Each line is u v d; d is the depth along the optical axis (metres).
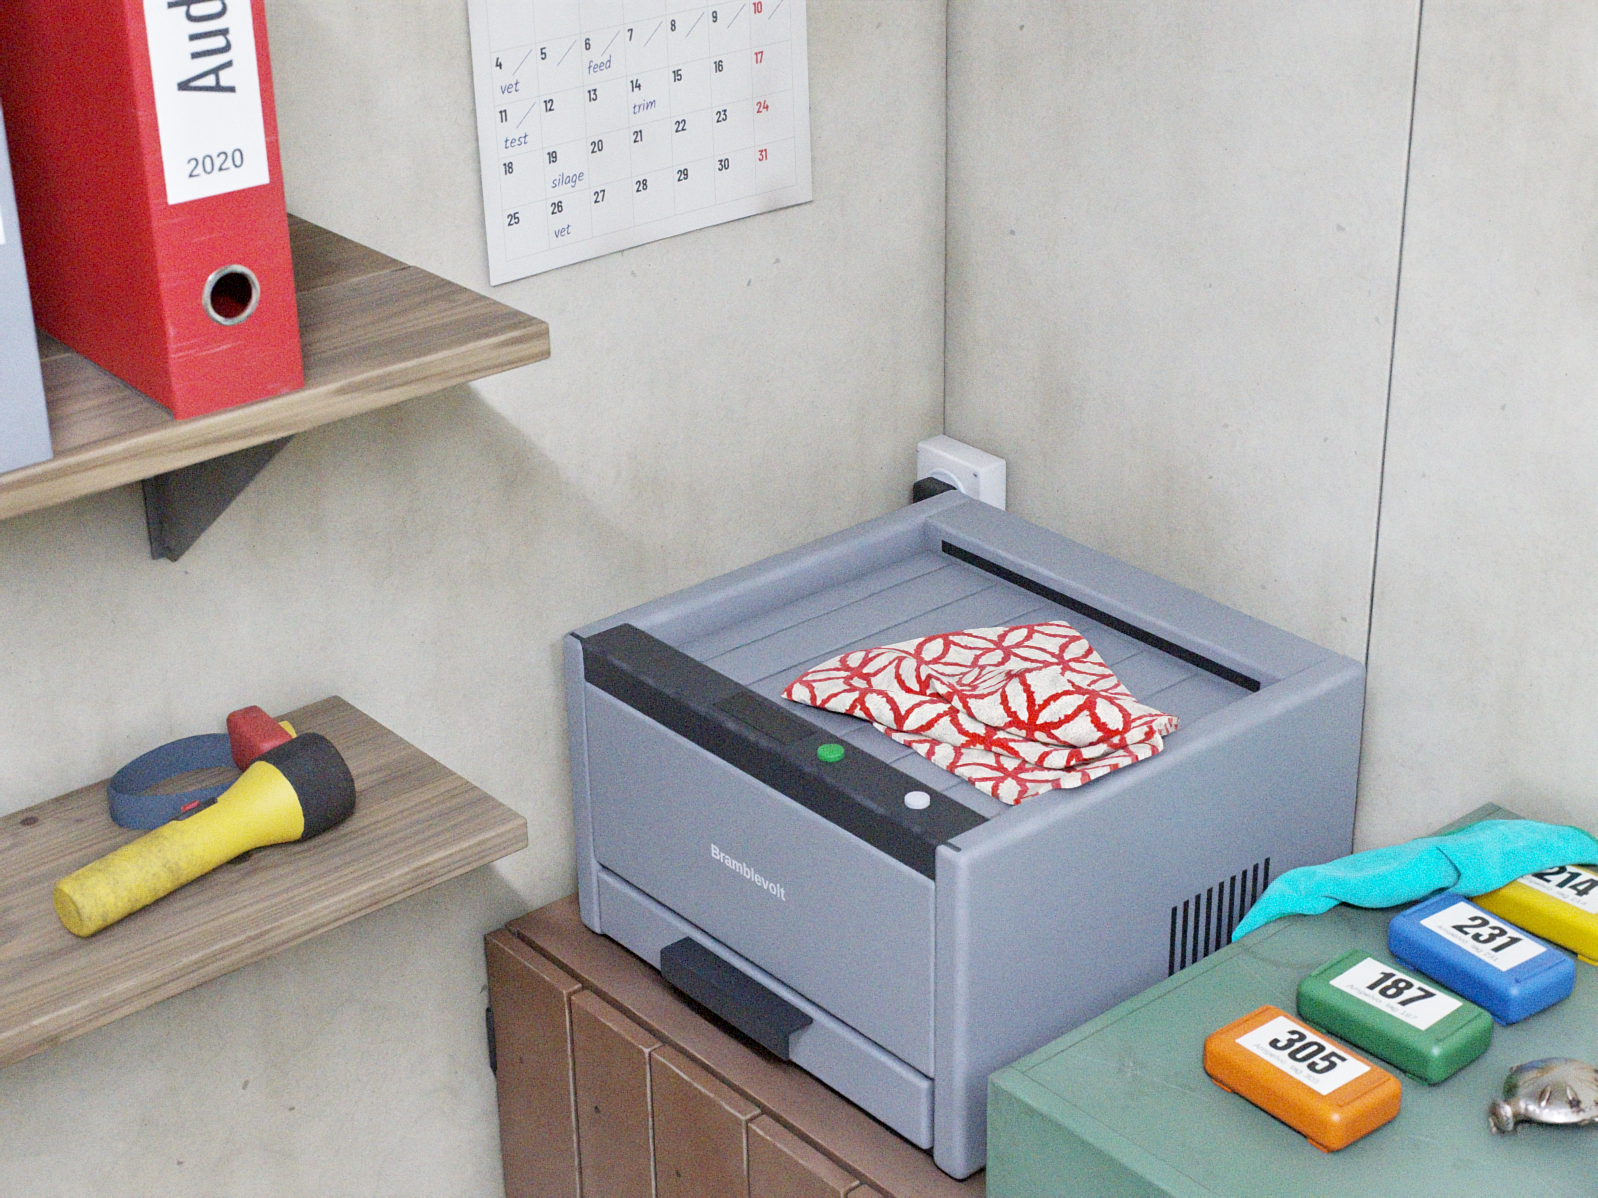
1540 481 1.810
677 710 1.884
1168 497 2.090
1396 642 1.953
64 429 1.435
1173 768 1.791
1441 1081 1.616
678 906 1.958
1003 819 1.719
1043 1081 1.634
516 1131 2.155
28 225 1.532
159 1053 1.943
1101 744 1.801
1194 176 1.969
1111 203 2.042
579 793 2.020
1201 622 1.972
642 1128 1.992
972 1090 1.762
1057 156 2.072
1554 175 1.729
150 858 1.662
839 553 2.098
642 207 1.974
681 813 1.917
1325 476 1.958
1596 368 1.749
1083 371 2.121
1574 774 1.863
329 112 1.781
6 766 1.783
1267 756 1.859
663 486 2.083
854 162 2.103
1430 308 1.838
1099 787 1.755
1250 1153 1.567
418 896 2.056
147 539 1.797
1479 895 1.781
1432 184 1.806
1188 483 2.068
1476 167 1.774
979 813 1.727
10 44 1.477
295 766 1.724
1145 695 1.927
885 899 1.754
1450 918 1.728
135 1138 1.954
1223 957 1.752
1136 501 2.119
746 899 1.884
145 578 1.805
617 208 1.959
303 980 2.009
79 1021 1.591
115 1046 1.916
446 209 1.867
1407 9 1.779
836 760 1.791
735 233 2.047
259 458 1.650
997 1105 1.637
